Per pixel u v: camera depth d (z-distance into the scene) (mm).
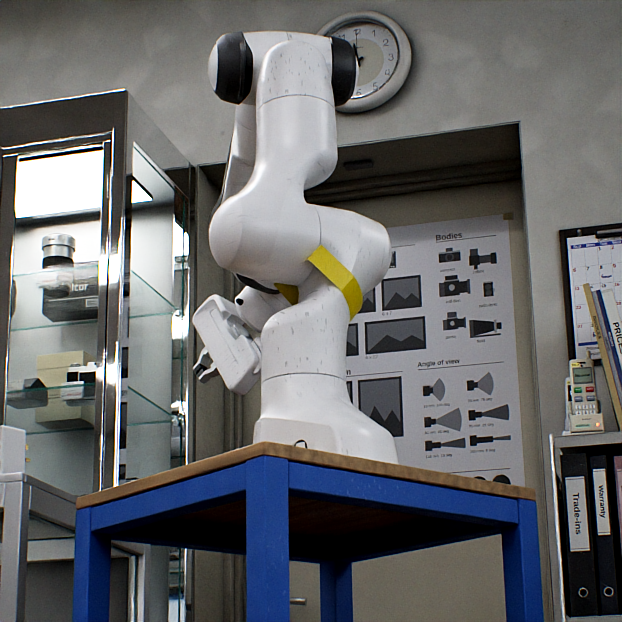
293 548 2006
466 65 3463
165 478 1691
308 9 3629
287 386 1823
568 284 3228
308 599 3447
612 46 3375
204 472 1635
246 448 1582
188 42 3697
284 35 2098
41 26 3838
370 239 1928
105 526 1773
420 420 3502
